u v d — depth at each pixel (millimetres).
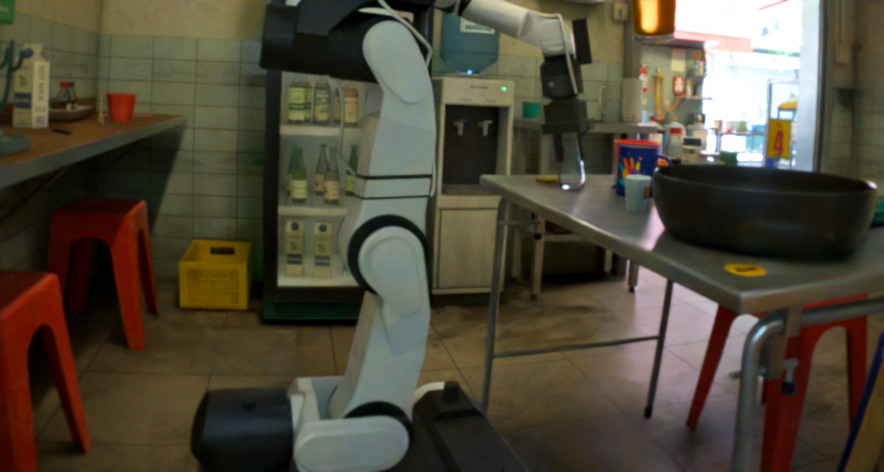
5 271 1195
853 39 3486
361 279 1001
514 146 2954
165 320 2119
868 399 1067
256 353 1928
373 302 1051
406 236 998
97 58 2480
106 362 1721
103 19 2503
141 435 1358
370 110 1135
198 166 2616
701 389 1513
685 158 1412
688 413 1546
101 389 1553
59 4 2008
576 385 1808
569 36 1212
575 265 3047
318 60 992
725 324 1478
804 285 598
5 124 1563
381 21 1011
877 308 682
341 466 962
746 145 10672
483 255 2547
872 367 1076
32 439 1010
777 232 690
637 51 3023
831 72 3354
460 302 2549
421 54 1014
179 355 1843
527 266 2986
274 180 2135
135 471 1210
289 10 985
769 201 690
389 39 985
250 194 2672
